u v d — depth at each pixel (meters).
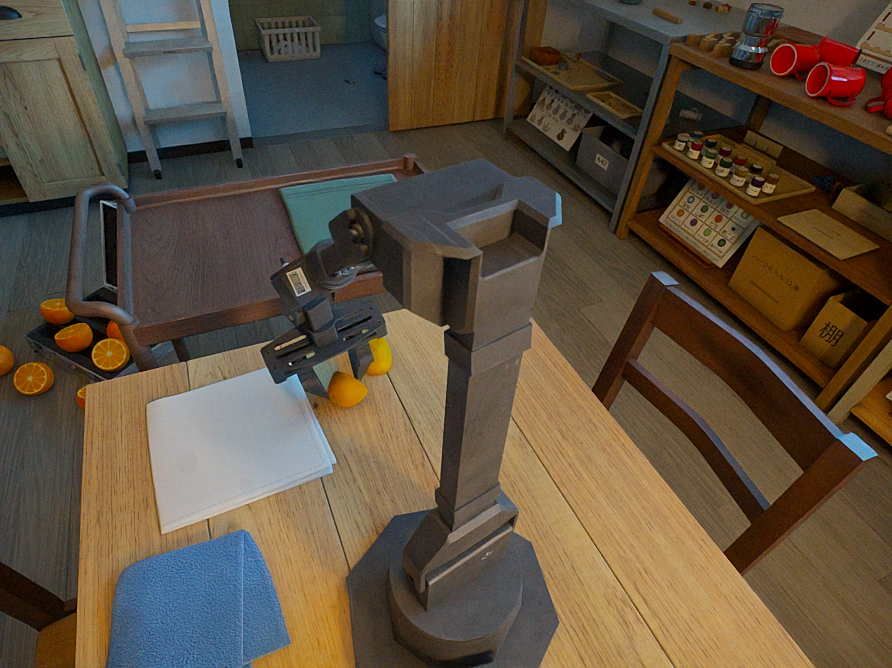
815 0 2.000
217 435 0.690
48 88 2.025
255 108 3.282
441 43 2.889
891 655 1.200
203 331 0.865
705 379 1.805
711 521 1.426
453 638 0.459
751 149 2.012
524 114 3.382
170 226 1.054
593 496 0.657
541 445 0.709
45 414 1.569
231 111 2.566
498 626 0.468
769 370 0.723
